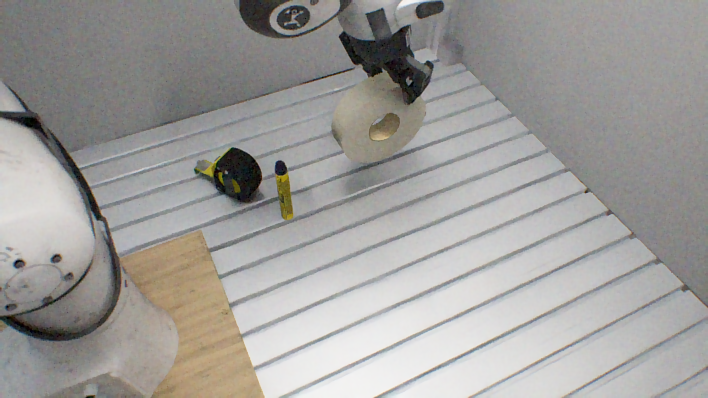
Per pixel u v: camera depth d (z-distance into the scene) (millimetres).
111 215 825
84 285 477
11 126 386
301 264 772
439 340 700
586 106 811
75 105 857
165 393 636
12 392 561
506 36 925
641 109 722
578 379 669
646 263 780
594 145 824
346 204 843
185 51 875
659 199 747
